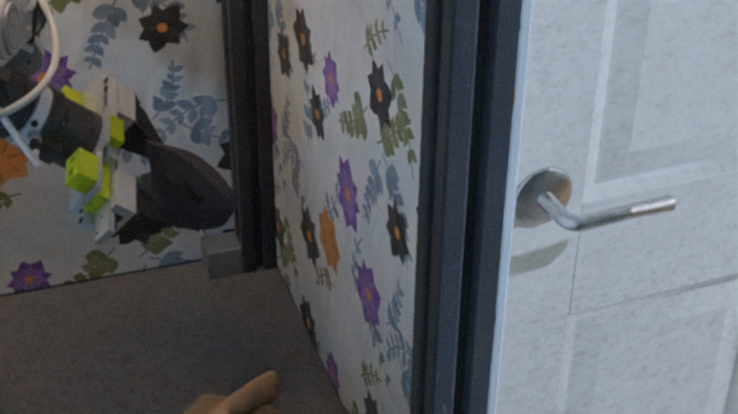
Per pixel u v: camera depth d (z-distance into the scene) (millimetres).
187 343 1275
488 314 754
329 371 1225
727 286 1363
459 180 692
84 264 1351
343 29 974
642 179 1223
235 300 1338
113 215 1035
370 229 995
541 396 1328
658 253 1281
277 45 1205
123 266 1369
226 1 1211
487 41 659
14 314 1313
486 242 723
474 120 684
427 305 767
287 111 1211
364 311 1056
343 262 1098
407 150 869
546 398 1333
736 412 1482
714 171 1252
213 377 1230
